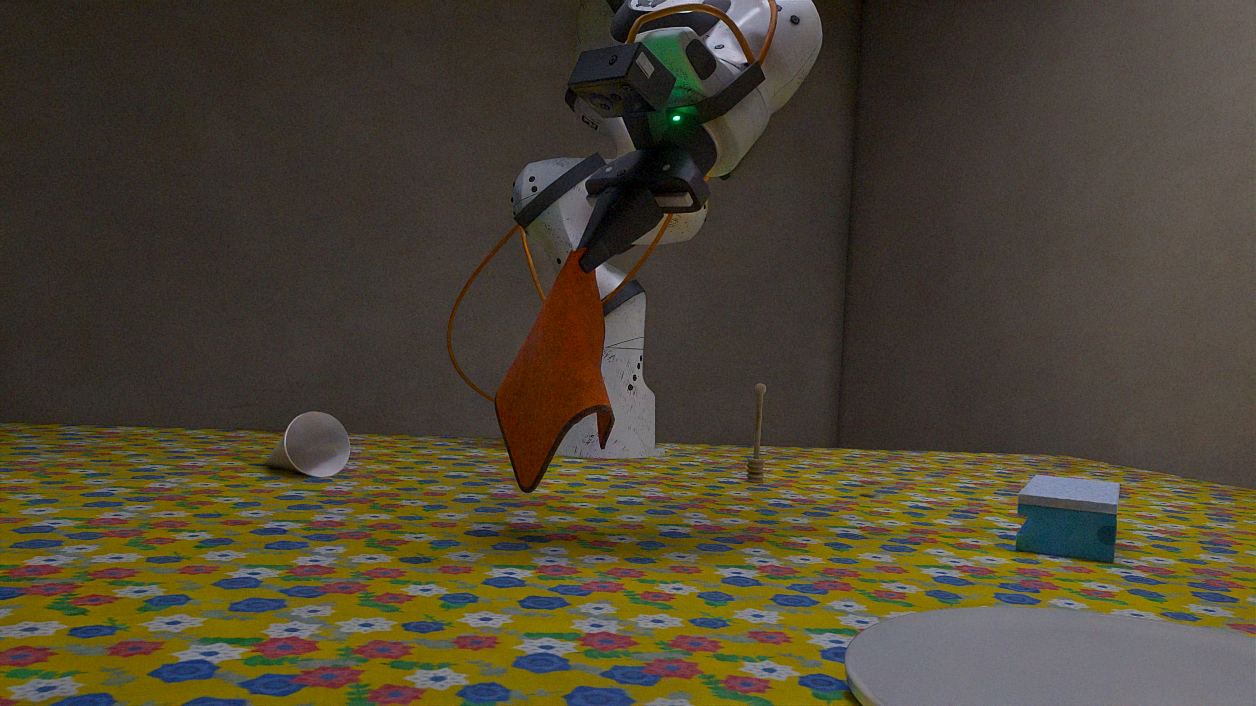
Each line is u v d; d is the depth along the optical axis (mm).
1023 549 780
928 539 812
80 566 575
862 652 445
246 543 659
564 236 1268
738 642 495
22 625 461
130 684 394
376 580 580
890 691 395
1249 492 1276
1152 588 673
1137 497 1162
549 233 1280
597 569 639
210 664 422
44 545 622
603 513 852
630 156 799
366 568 608
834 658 478
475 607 533
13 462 960
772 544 755
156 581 551
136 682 396
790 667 460
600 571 634
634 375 1284
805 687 434
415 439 1369
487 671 432
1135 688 418
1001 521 927
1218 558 798
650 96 733
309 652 444
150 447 1129
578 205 1264
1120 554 792
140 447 1124
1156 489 1253
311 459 1015
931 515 940
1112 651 472
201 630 468
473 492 929
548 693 409
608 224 748
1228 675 444
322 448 1014
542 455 699
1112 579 695
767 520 862
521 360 746
